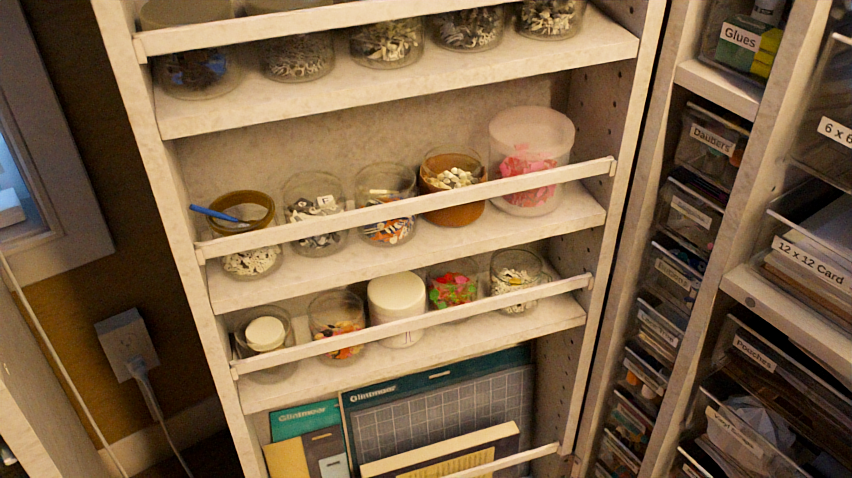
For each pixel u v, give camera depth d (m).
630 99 0.682
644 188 0.741
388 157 0.776
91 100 0.941
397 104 0.738
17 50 0.845
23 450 0.649
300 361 0.827
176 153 0.681
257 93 0.579
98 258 1.055
